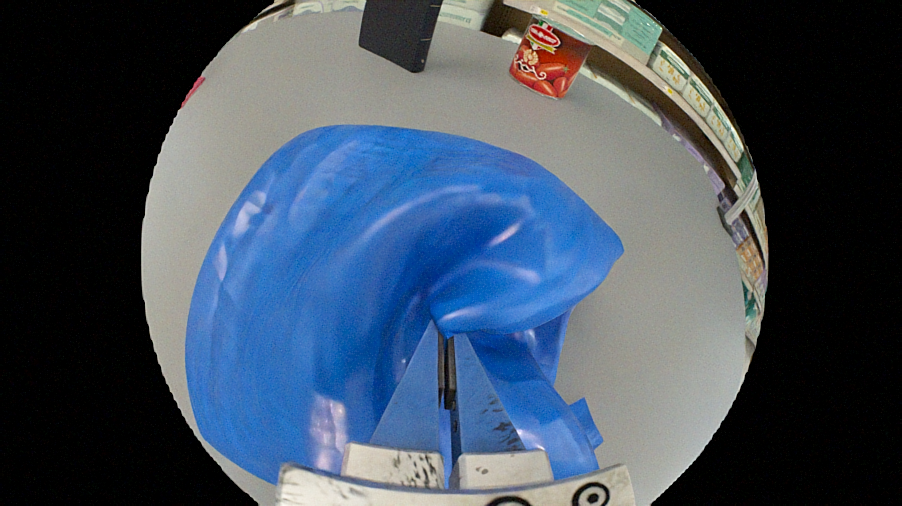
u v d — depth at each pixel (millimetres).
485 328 104
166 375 91
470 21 692
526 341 161
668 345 217
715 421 183
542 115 338
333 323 86
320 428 84
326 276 87
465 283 116
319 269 90
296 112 240
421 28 259
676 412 184
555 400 117
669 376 201
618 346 203
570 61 310
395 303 103
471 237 111
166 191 157
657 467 151
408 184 105
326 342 85
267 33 371
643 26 464
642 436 167
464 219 102
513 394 109
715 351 235
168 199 156
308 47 324
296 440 84
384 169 136
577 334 199
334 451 86
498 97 332
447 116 283
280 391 84
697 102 601
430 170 116
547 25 273
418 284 118
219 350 103
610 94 501
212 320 110
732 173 766
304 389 83
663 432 171
